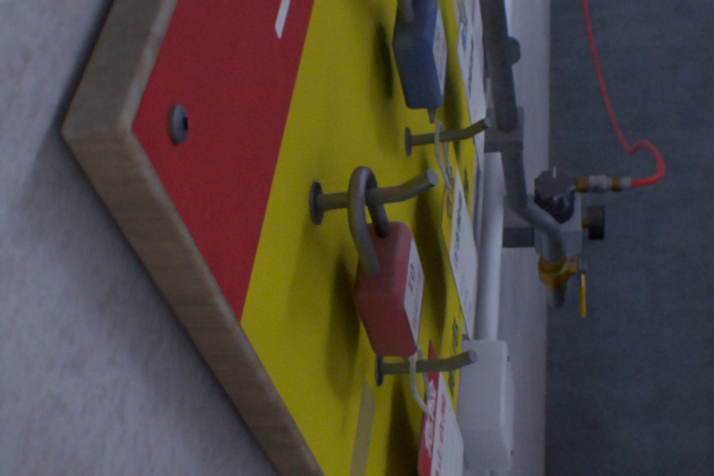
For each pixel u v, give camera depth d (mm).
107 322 244
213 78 264
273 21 315
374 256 356
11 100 206
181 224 243
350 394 399
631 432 2025
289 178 328
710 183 2367
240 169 283
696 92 2552
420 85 470
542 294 2075
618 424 2041
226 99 273
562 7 2855
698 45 2654
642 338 2151
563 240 1180
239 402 313
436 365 437
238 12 284
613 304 2218
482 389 817
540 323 1982
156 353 271
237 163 281
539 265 1069
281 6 324
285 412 319
